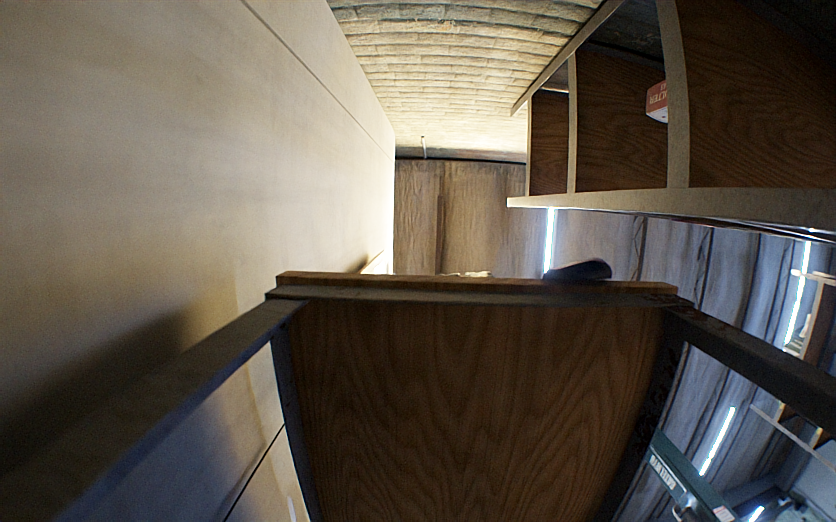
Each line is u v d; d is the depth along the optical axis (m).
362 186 1.094
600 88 0.689
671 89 0.342
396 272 3.462
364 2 0.555
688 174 0.335
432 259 3.437
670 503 4.457
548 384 0.427
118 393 0.169
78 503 0.059
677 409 3.816
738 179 0.366
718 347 0.291
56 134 0.108
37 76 0.082
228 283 0.345
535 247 3.402
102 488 0.097
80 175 0.135
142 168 0.197
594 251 3.332
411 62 0.888
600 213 3.237
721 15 0.306
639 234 3.372
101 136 0.147
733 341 0.235
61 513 0.050
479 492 0.473
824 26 0.228
